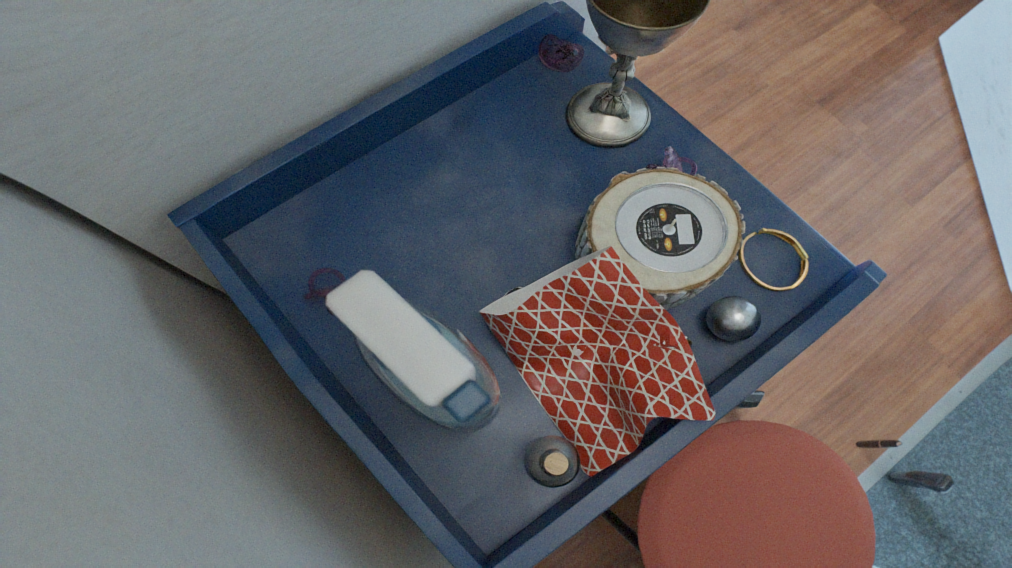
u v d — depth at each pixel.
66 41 0.323
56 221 0.423
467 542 0.427
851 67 1.483
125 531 0.235
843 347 1.241
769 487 0.695
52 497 0.217
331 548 0.413
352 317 0.232
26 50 0.317
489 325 0.481
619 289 0.445
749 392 0.442
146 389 0.353
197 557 0.264
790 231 0.544
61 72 0.335
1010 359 1.235
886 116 1.435
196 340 0.512
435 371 0.223
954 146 1.410
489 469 0.473
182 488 0.301
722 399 0.440
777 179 1.371
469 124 0.577
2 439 0.219
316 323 0.511
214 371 0.492
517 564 0.400
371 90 0.538
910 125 1.428
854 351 1.239
